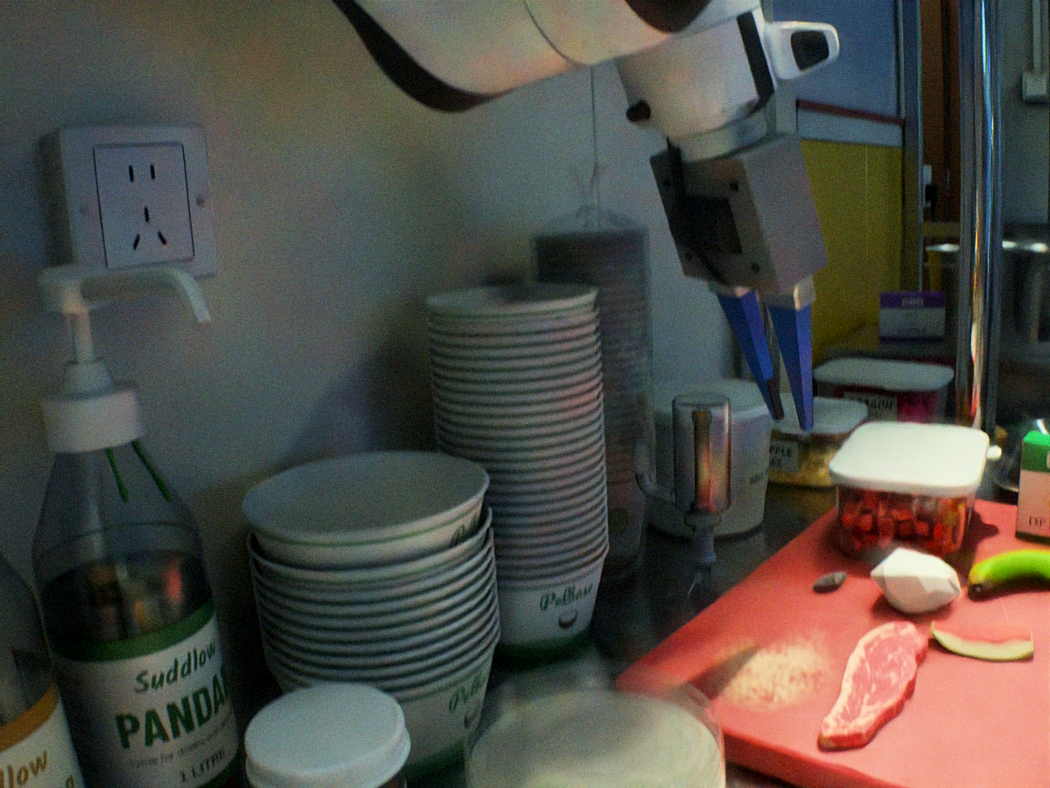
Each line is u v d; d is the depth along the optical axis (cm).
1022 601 59.7
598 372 63.1
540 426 57.6
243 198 53.4
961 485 63.2
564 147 79.4
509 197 73.8
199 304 33.3
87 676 38.2
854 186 146.5
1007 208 266.0
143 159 44.7
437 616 46.4
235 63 51.9
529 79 43.6
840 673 53.3
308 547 44.5
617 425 70.5
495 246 72.9
